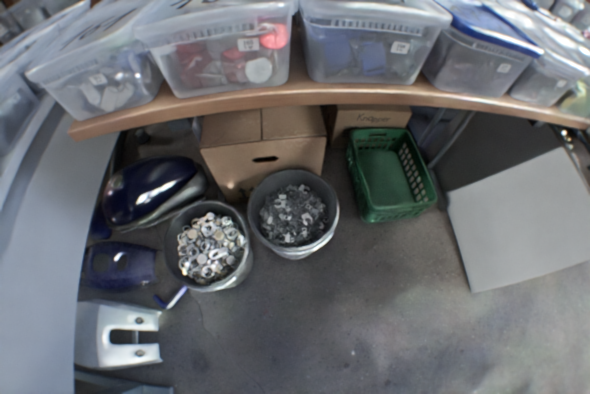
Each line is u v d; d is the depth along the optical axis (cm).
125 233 96.3
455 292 86.5
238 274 73.9
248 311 84.0
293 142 71.3
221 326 81.0
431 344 77.5
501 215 72.9
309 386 71.9
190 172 91.7
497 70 26.1
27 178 36.9
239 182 88.2
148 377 69.6
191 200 101.1
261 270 91.2
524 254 62.2
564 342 69.9
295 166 83.2
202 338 78.6
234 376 72.8
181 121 34.7
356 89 29.9
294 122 72.5
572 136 142.0
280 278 90.0
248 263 80.6
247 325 81.6
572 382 59.4
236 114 74.2
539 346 71.4
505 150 69.9
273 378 73.1
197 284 71.4
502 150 71.2
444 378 70.8
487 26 23.1
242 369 74.2
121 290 81.1
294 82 30.2
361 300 86.3
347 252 94.9
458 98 31.0
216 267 70.7
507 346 73.8
